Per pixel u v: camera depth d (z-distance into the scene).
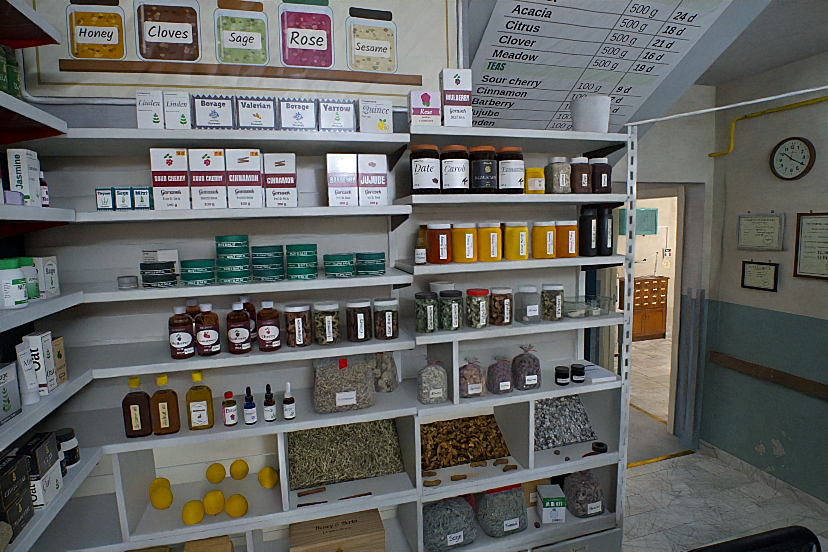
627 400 1.602
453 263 1.404
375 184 1.380
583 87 2.045
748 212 3.046
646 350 6.287
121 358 1.237
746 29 2.222
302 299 1.548
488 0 1.586
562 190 1.478
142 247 1.398
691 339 3.479
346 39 1.489
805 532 0.901
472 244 1.409
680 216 3.599
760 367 3.003
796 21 2.115
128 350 1.320
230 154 1.198
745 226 3.069
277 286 1.243
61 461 0.974
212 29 1.377
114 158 1.352
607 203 1.633
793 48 2.466
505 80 1.932
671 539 2.530
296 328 1.293
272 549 1.554
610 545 1.639
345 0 1.474
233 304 1.253
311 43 1.460
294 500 1.398
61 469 0.973
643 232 6.803
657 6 1.689
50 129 0.994
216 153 1.189
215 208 1.203
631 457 3.456
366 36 1.511
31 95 1.274
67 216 1.034
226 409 1.265
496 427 1.745
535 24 1.688
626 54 1.893
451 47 1.595
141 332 1.422
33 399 0.885
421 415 1.398
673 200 7.059
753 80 2.946
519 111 2.125
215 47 1.386
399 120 1.586
